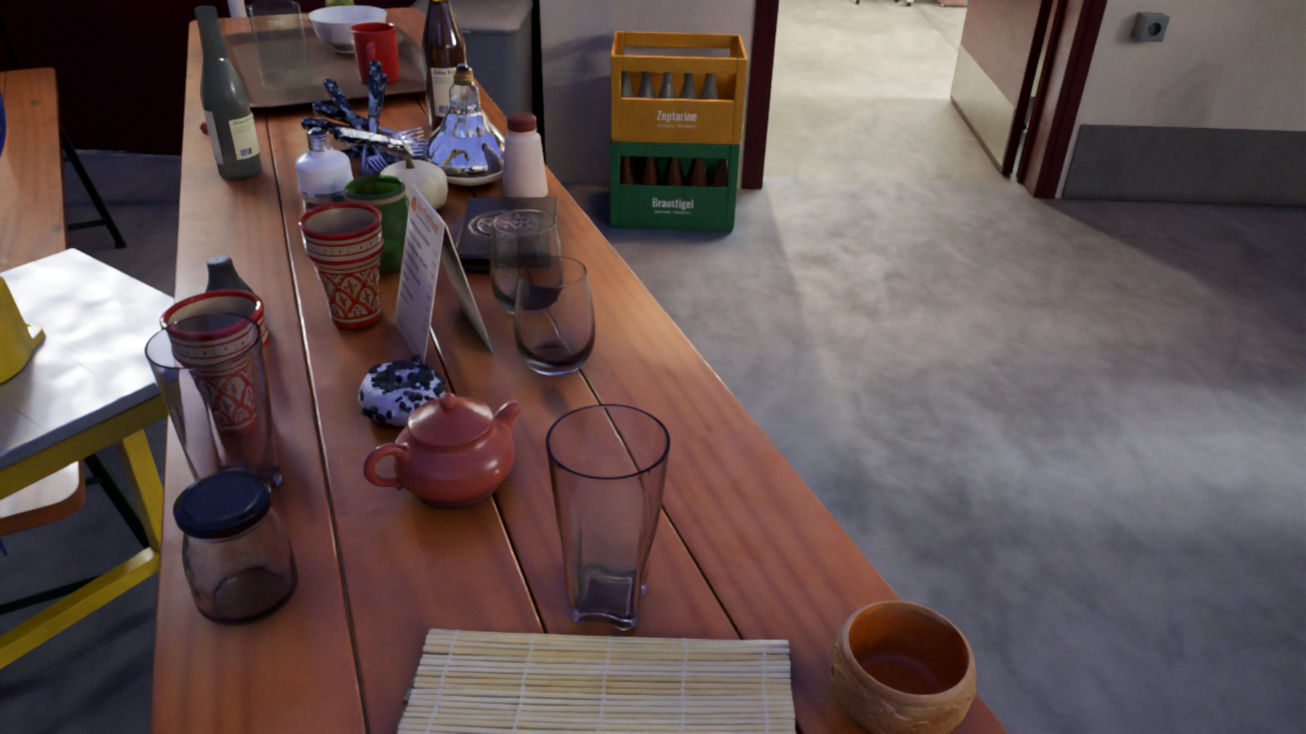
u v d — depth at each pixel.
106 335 1.079
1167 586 1.774
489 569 0.704
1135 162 3.286
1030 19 3.316
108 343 1.064
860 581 0.703
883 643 0.632
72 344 1.061
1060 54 3.176
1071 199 3.368
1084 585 1.771
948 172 3.566
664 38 3.028
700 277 2.793
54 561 1.762
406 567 0.704
